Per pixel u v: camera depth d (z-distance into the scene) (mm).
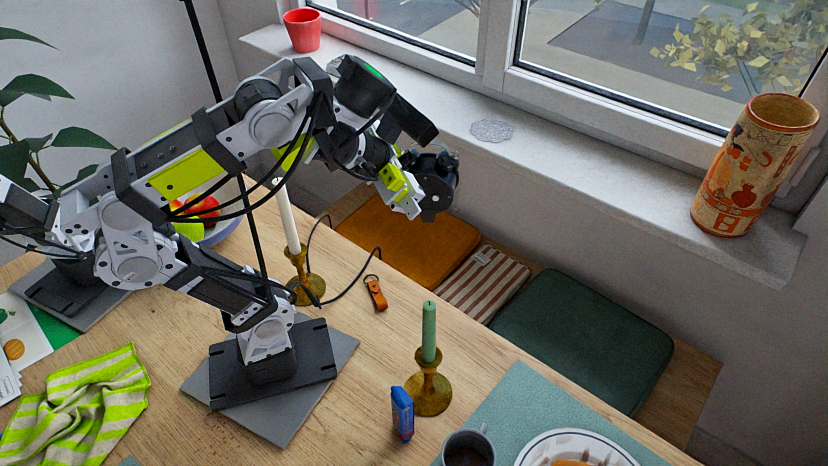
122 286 634
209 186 1201
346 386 892
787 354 1169
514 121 1282
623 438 822
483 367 915
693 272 1205
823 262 1006
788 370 1190
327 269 1080
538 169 1147
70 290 1024
